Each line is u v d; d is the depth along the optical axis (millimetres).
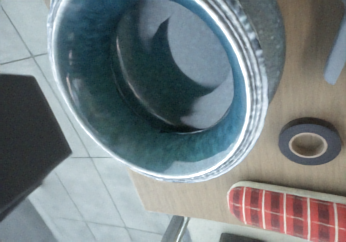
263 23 250
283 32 267
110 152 326
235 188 445
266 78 198
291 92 354
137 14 358
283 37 267
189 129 412
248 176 461
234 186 450
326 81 332
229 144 251
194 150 302
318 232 385
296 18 310
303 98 352
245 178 467
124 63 402
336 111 346
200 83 383
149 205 642
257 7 246
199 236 859
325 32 307
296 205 394
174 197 584
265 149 417
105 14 258
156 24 363
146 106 426
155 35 373
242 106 224
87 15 249
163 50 380
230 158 254
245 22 183
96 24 266
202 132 320
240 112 230
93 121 322
